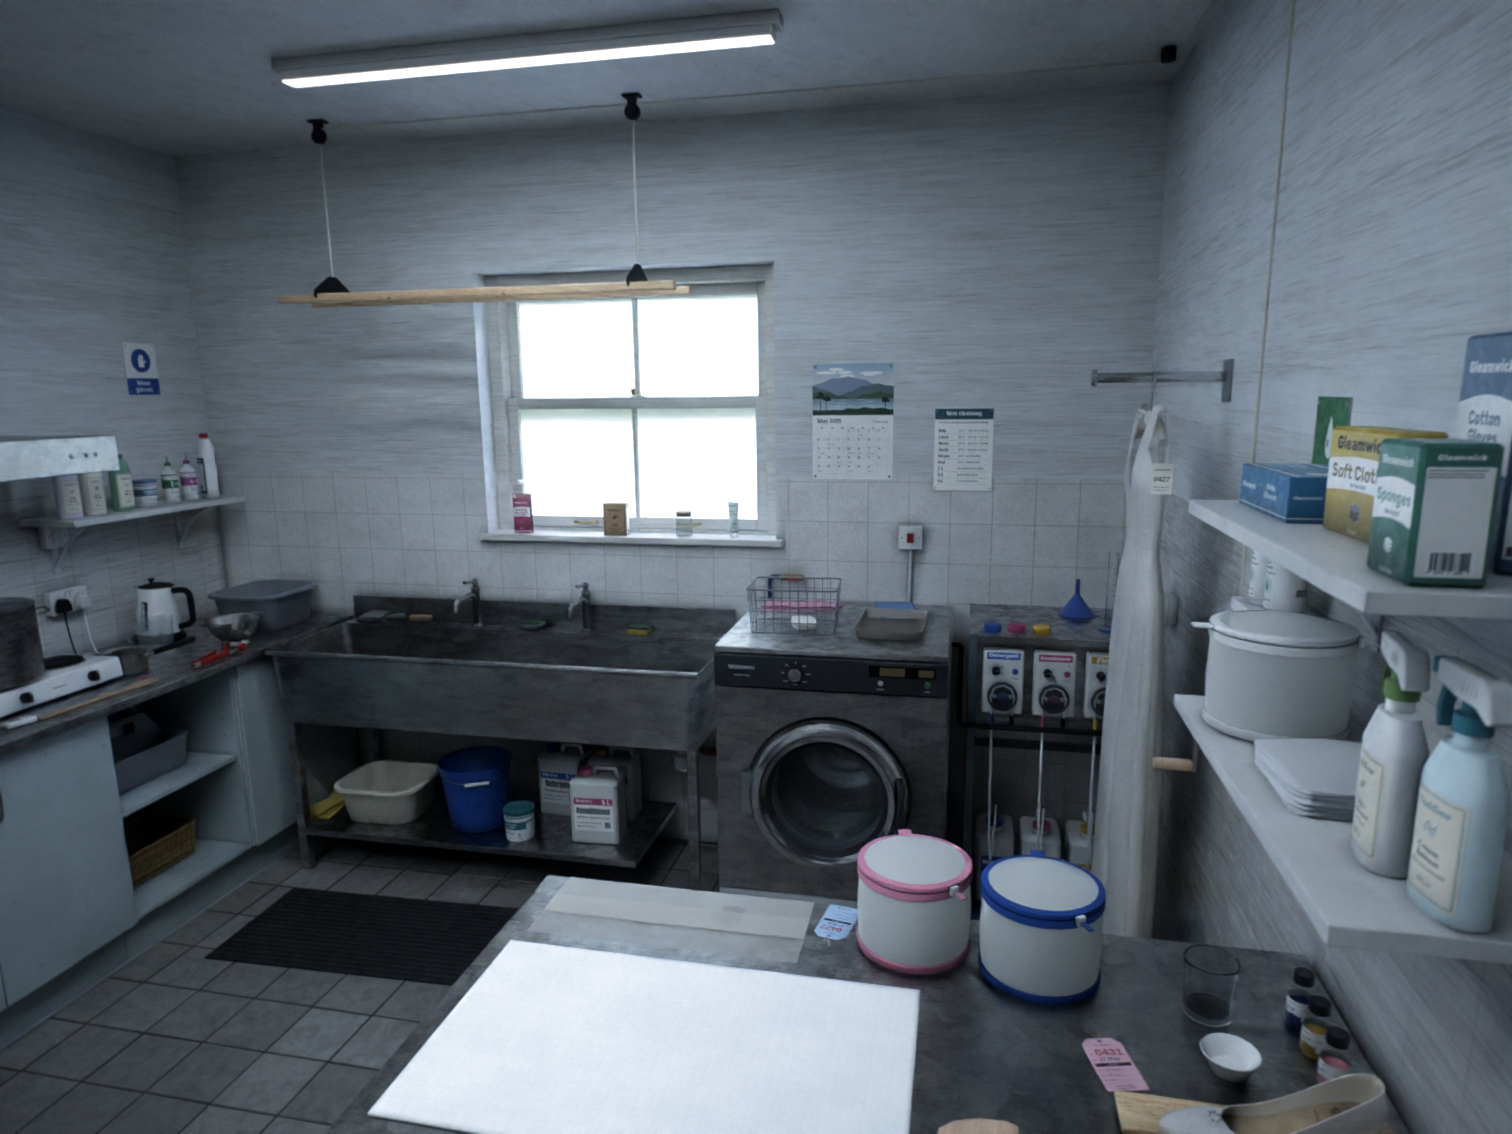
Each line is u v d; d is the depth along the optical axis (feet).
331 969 10.153
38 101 10.250
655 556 12.313
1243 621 4.629
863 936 5.392
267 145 12.178
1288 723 4.433
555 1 7.787
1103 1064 4.501
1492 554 3.013
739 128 11.071
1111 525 11.021
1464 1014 3.746
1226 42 7.828
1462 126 3.973
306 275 12.620
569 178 11.613
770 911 5.860
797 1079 4.414
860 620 10.298
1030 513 11.192
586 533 12.608
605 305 12.457
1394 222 4.589
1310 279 5.708
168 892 10.726
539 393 12.888
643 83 9.899
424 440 12.708
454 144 11.843
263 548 13.580
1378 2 4.853
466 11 7.969
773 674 9.631
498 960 5.357
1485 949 2.917
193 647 11.787
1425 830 3.063
